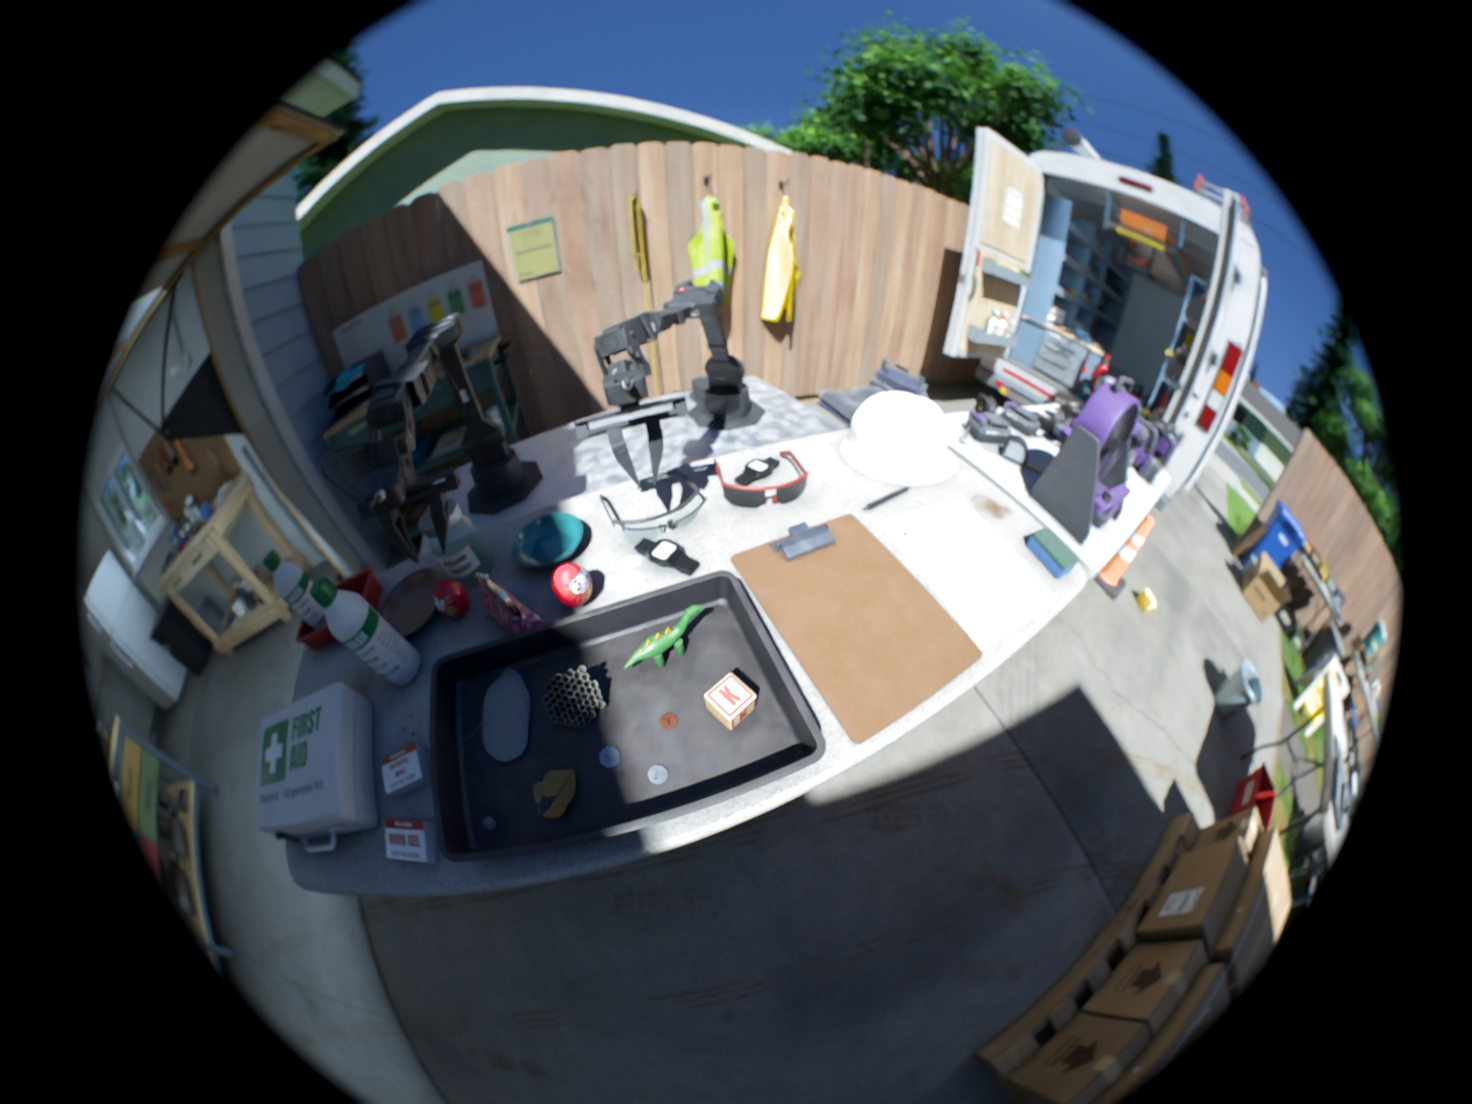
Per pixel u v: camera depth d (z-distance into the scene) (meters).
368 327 0.997
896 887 0.740
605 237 1.340
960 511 0.636
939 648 0.447
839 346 2.384
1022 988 0.395
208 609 0.843
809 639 0.463
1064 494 0.590
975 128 2.866
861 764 1.003
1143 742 0.861
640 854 0.298
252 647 1.062
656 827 0.317
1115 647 1.181
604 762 0.356
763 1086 0.302
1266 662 0.825
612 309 1.656
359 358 1.068
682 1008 0.509
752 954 0.635
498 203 0.955
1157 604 1.317
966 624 0.472
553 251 1.276
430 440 1.513
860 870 0.788
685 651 0.452
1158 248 0.744
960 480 0.706
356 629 0.305
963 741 1.019
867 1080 0.280
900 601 0.499
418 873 0.233
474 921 0.596
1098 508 0.526
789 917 0.709
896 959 0.584
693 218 1.421
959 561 0.552
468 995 0.395
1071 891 0.584
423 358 0.373
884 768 0.989
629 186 1.167
